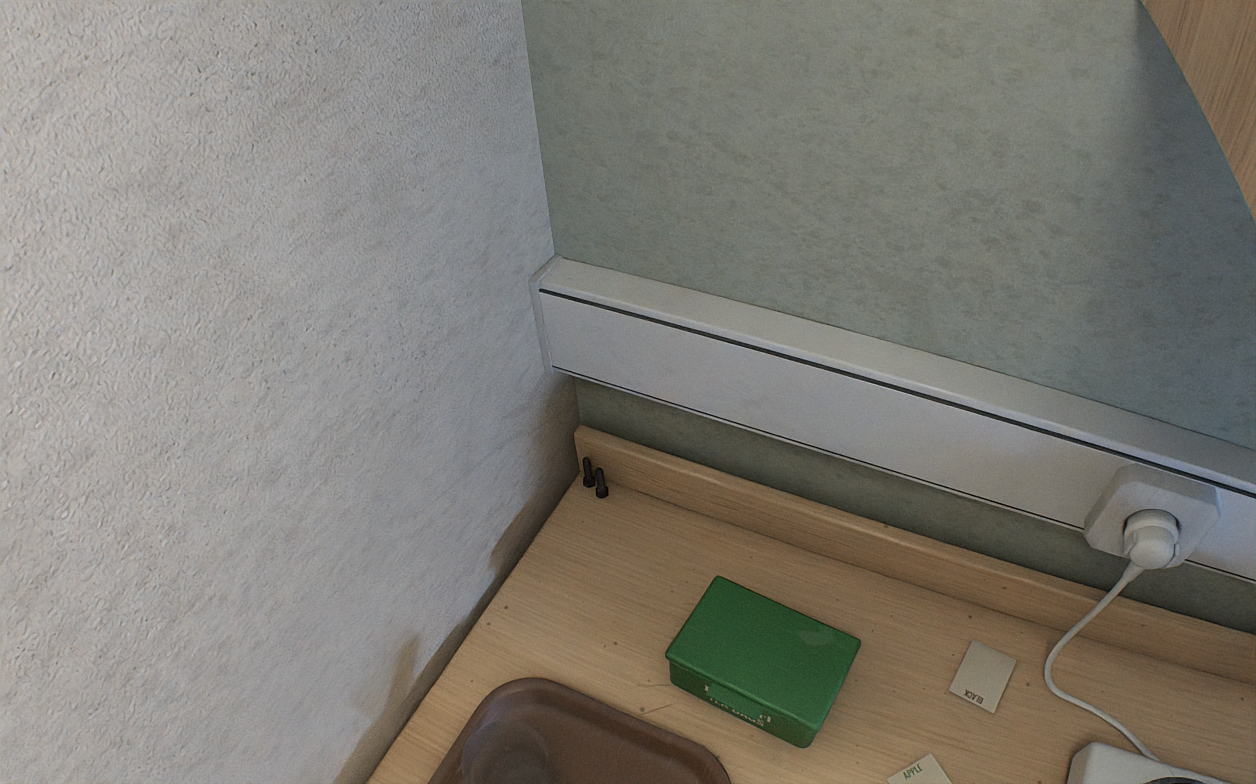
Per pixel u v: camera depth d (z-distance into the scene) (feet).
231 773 1.255
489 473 1.971
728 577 2.144
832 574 2.135
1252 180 0.430
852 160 1.407
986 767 1.667
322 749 1.541
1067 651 1.885
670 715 1.835
